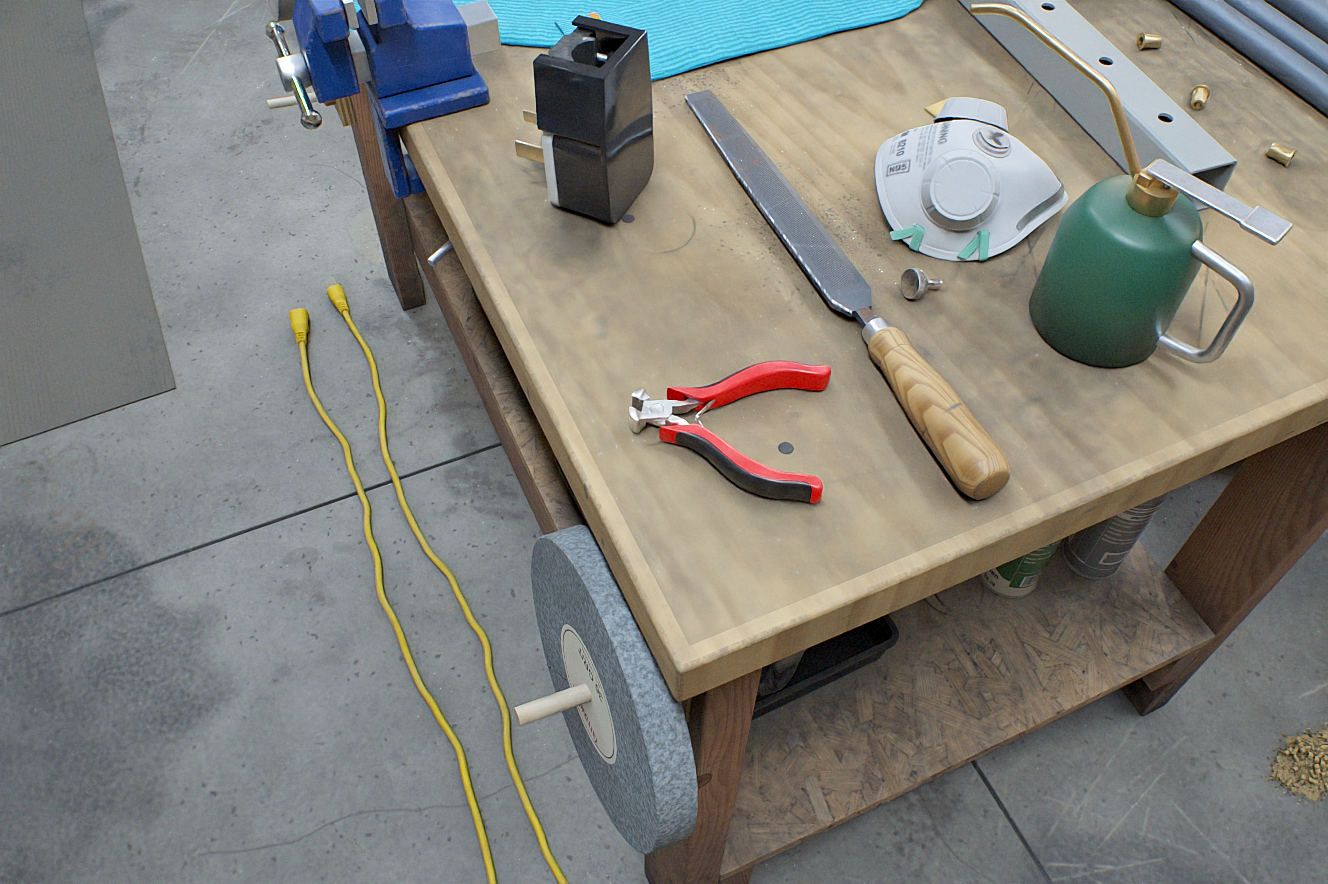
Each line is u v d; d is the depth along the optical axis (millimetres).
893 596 524
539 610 737
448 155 699
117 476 1517
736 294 625
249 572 1425
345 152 1957
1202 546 1115
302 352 1638
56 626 1372
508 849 1213
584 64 585
